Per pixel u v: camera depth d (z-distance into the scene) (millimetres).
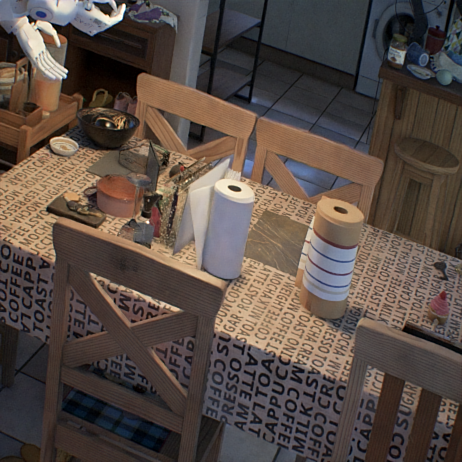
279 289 2852
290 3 7880
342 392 2509
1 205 2884
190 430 2592
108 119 3378
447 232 4947
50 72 2907
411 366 2325
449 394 2312
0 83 3669
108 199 2984
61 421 2745
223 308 2684
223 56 7919
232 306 2704
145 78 3663
